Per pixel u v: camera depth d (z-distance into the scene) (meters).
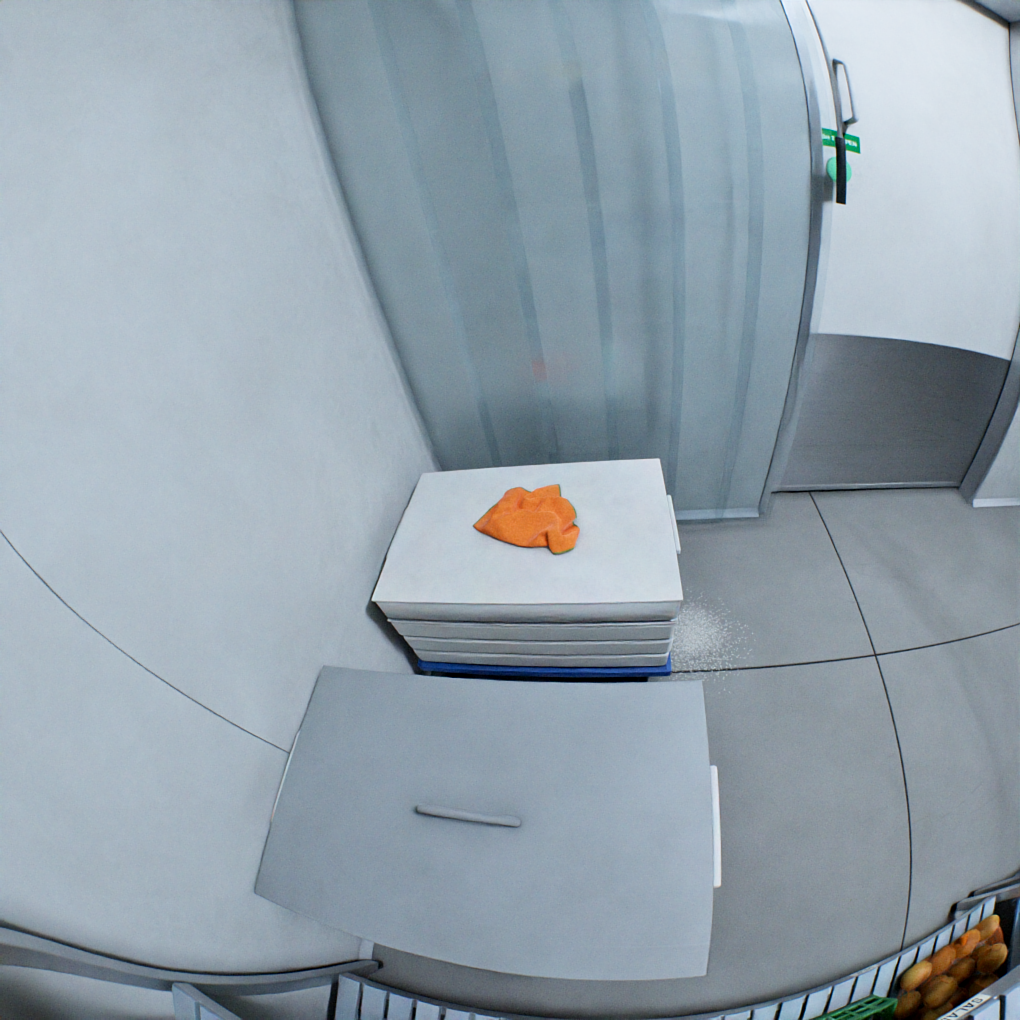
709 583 1.204
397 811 0.483
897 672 0.868
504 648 0.921
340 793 0.506
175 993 0.136
